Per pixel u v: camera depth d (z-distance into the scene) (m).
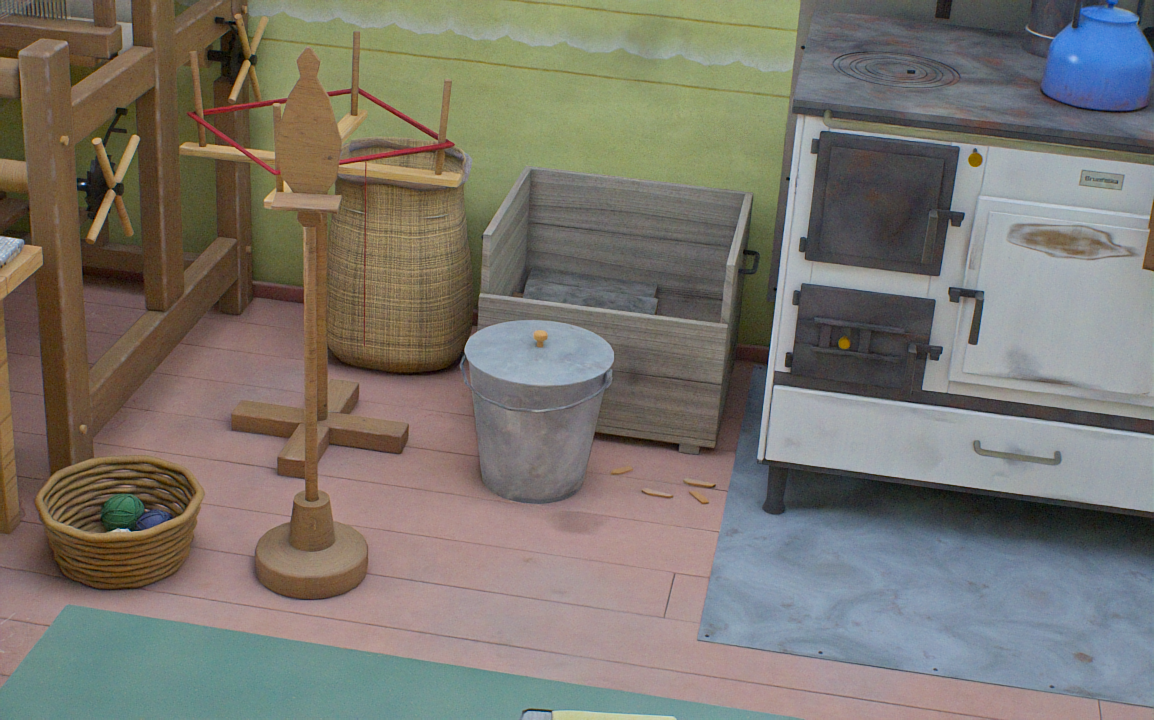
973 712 2.825
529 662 2.877
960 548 3.266
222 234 3.899
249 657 1.998
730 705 2.805
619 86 3.732
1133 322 3.021
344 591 3.017
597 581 3.101
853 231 3.041
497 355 3.253
